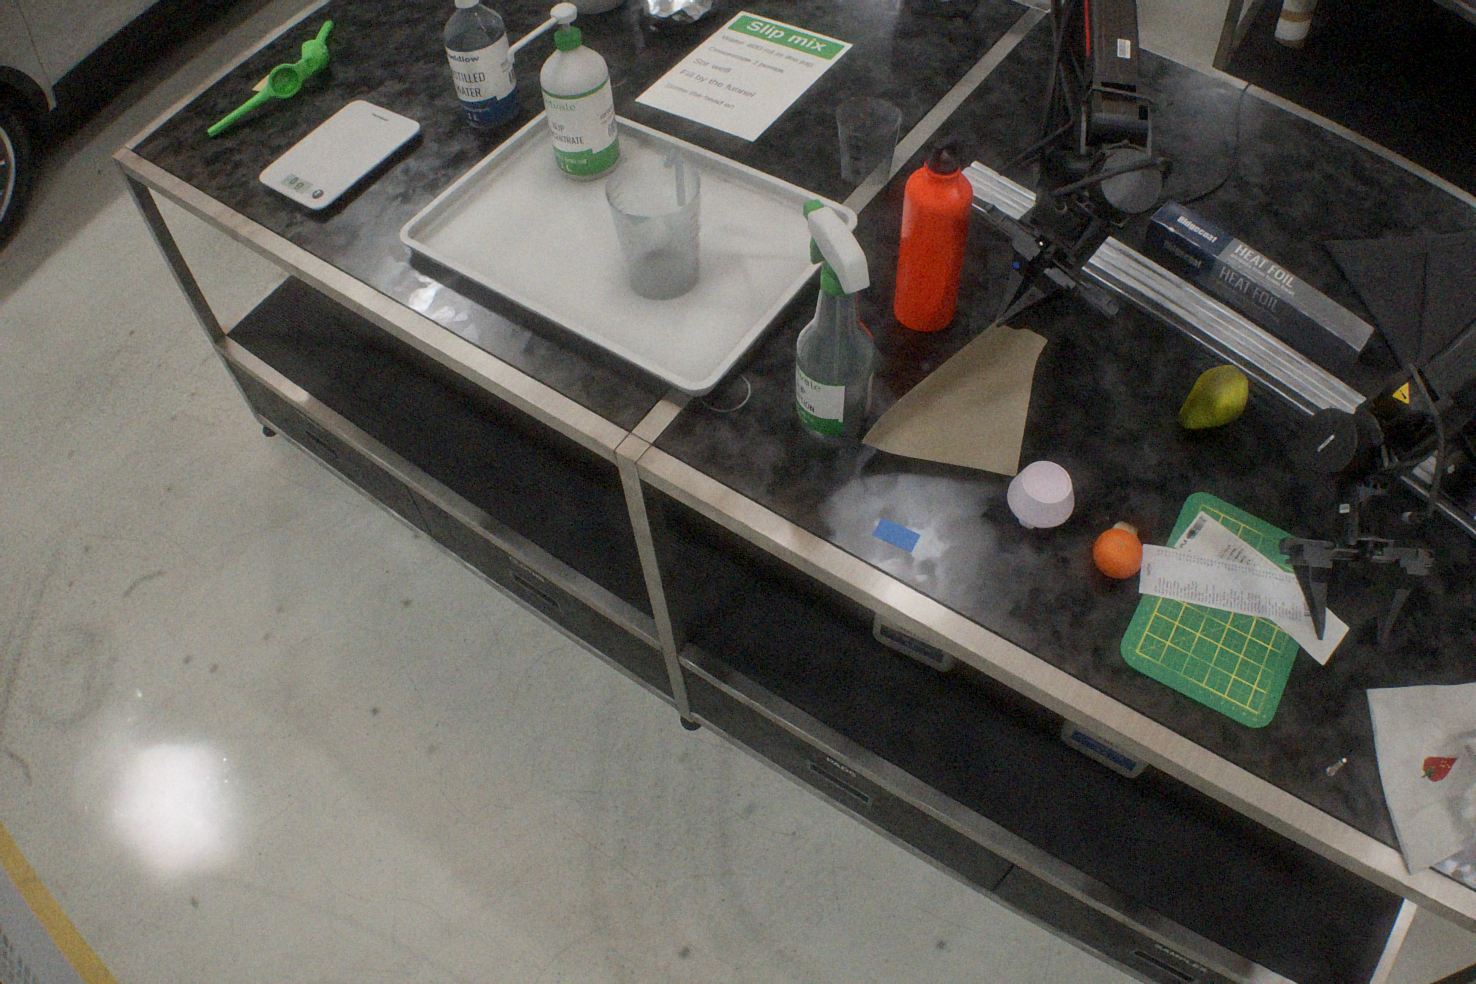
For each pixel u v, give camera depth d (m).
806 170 1.436
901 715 1.513
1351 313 1.203
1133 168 0.893
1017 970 1.582
